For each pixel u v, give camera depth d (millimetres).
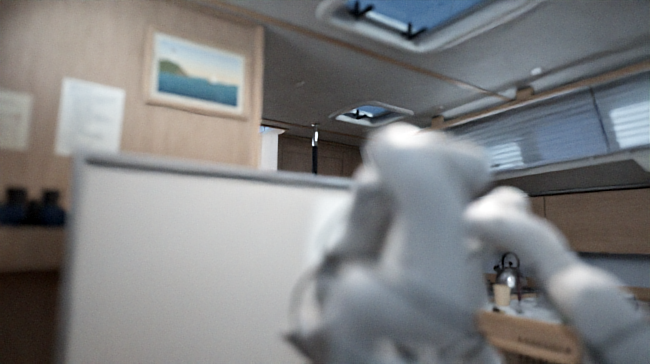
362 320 450
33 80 1075
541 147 2217
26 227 991
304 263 1238
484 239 775
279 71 1893
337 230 1323
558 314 676
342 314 456
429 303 423
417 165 464
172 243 1019
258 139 1415
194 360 1022
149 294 976
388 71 1875
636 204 2148
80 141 1121
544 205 2560
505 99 2207
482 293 884
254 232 1152
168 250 1011
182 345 1009
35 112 1070
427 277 433
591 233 2318
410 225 461
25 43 1073
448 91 2119
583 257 2505
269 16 1420
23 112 1056
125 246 956
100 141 1148
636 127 1840
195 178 1068
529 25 1455
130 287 954
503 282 2531
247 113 1396
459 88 2074
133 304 954
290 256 1212
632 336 611
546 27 1467
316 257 1266
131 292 954
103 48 1176
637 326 609
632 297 1664
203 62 1334
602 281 639
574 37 1536
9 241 936
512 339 1551
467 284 437
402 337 438
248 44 1436
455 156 529
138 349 951
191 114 1299
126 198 967
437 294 426
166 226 1014
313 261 1258
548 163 2205
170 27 1289
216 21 1378
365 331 452
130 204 971
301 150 3110
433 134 2815
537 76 1907
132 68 1214
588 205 2343
